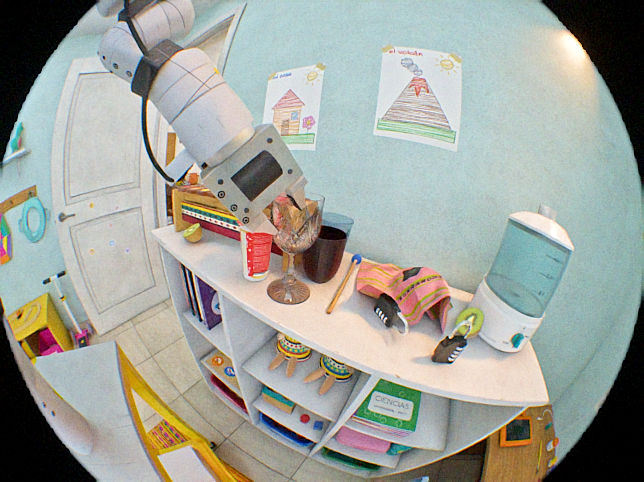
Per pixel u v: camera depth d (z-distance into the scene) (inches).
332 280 16.08
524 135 10.24
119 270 39.79
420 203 17.54
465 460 17.60
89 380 4.61
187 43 25.26
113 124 26.17
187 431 15.52
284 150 8.06
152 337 42.63
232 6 18.06
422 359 9.17
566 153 7.54
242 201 8.03
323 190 21.81
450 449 9.40
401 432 12.63
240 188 7.19
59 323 17.83
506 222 13.68
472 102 12.06
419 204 17.61
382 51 14.01
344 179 20.39
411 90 14.45
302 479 19.40
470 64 10.40
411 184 17.45
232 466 19.05
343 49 15.57
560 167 8.59
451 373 8.03
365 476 19.17
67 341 18.51
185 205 18.75
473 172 14.26
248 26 18.78
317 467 22.56
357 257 18.87
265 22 17.53
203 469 11.83
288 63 18.77
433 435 12.31
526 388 5.34
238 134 6.39
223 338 22.87
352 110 17.76
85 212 26.33
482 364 8.25
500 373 7.22
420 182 17.00
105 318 34.54
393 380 8.32
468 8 6.30
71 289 26.05
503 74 8.87
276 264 17.07
